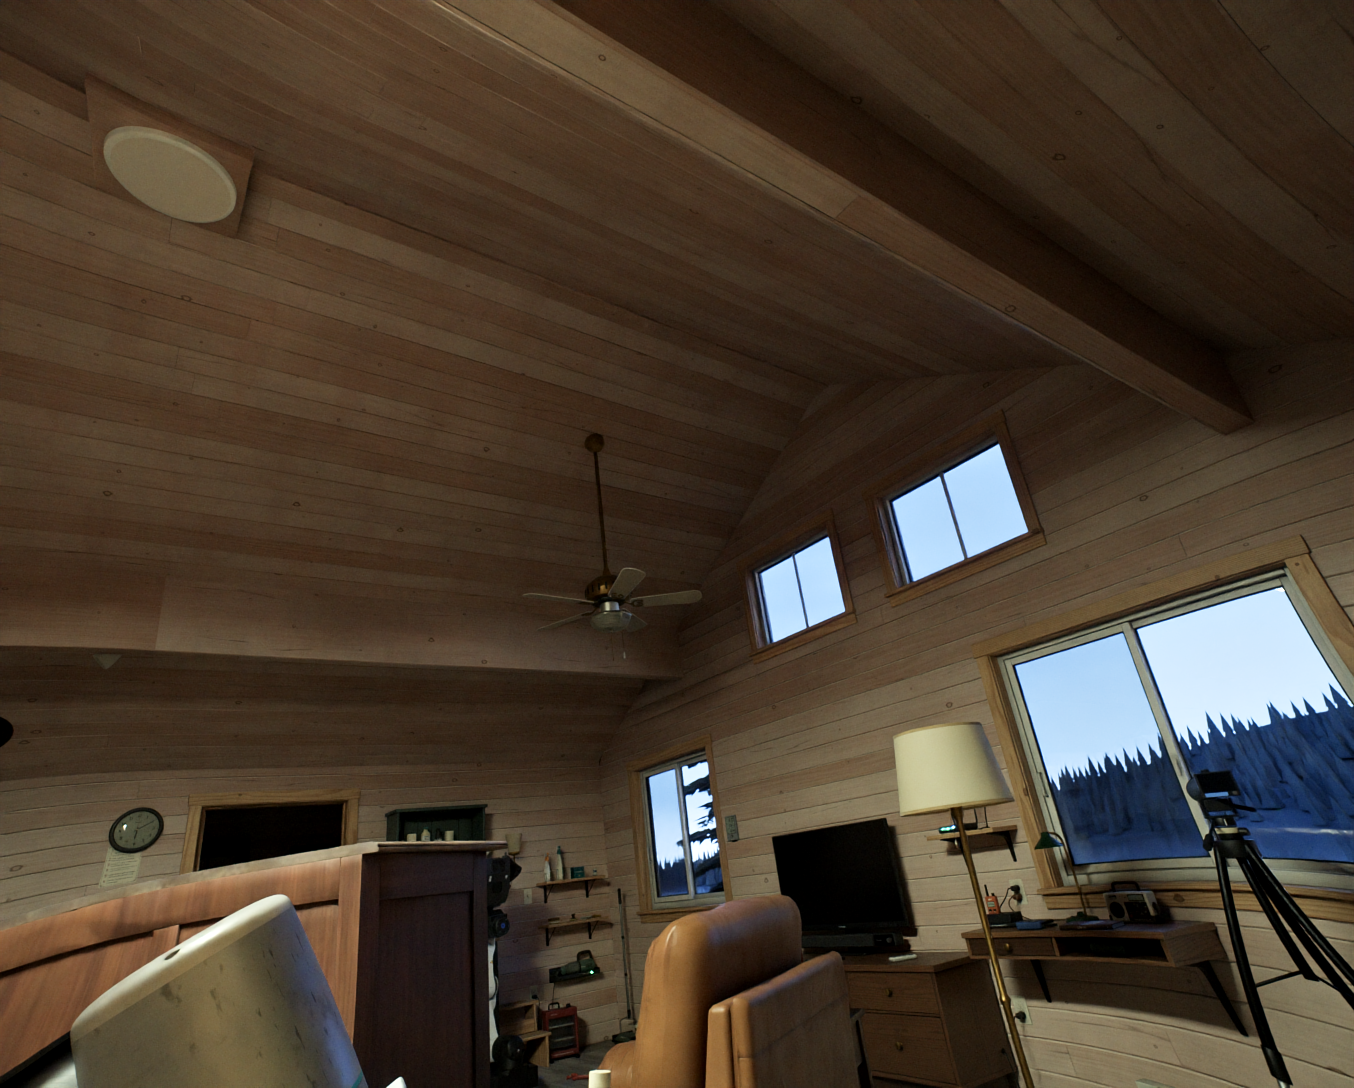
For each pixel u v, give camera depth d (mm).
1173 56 1791
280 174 3445
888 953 4348
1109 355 2727
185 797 5339
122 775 5198
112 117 3038
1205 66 1818
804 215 2862
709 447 5475
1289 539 3175
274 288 3791
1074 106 1971
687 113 1676
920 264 2191
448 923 1586
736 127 1721
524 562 5451
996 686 4110
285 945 455
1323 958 2660
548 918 6441
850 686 4926
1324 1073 3040
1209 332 3273
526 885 6441
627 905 6576
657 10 1667
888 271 3242
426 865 1559
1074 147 2137
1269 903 2645
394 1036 1386
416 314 4129
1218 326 3197
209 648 4465
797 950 2659
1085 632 3849
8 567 4109
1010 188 2405
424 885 1539
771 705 5486
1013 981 3835
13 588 4084
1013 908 3883
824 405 5478
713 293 3937
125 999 416
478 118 2595
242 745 5465
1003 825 3986
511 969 6118
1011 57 1835
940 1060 3616
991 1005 3833
